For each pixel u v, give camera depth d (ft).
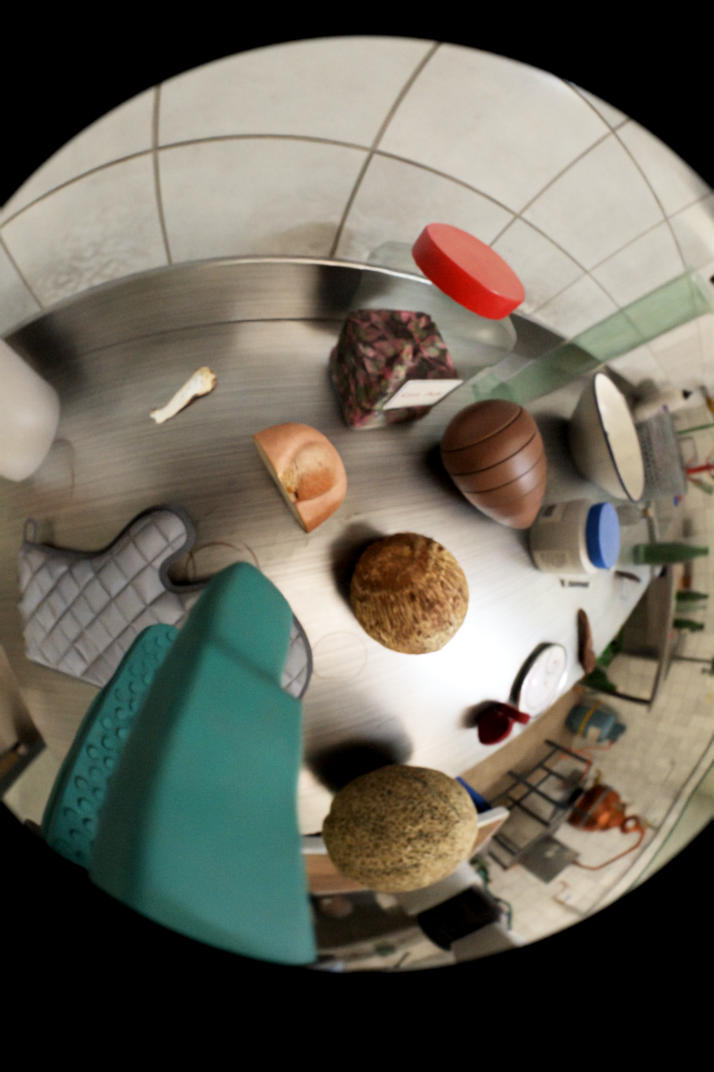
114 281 0.363
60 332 0.372
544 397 1.244
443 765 0.771
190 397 0.649
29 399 0.326
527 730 4.481
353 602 0.601
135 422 0.598
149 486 0.601
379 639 0.559
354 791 0.496
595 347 1.169
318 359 0.816
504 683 0.911
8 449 0.293
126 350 0.591
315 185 0.345
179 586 0.561
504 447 0.632
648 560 1.755
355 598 0.584
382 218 0.480
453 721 0.811
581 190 0.239
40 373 0.439
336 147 0.238
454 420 0.756
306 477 0.610
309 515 0.633
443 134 0.193
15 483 0.394
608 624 1.296
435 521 0.879
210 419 0.681
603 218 0.305
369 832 0.344
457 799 0.433
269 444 0.599
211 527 0.652
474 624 0.886
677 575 2.598
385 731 0.723
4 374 0.200
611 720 3.843
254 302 0.672
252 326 0.752
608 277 0.576
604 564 0.741
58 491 0.478
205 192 0.271
